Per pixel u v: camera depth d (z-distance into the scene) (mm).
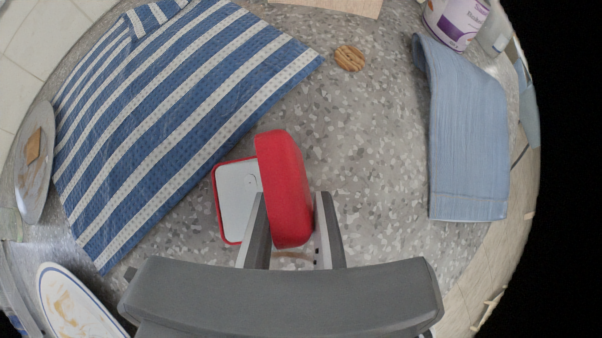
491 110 115
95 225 181
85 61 250
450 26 130
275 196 101
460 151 133
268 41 191
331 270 55
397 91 164
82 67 248
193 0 228
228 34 205
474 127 129
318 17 197
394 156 153
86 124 216
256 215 102
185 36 214
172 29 223
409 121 156
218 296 52
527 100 232
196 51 206
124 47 231
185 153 181
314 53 181
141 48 224
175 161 181
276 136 107
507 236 573
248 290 53
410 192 143
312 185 161
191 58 206
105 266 168
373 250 139
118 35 247
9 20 117
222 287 55
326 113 172
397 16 182
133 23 238
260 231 91
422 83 160
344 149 162
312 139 169
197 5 226
